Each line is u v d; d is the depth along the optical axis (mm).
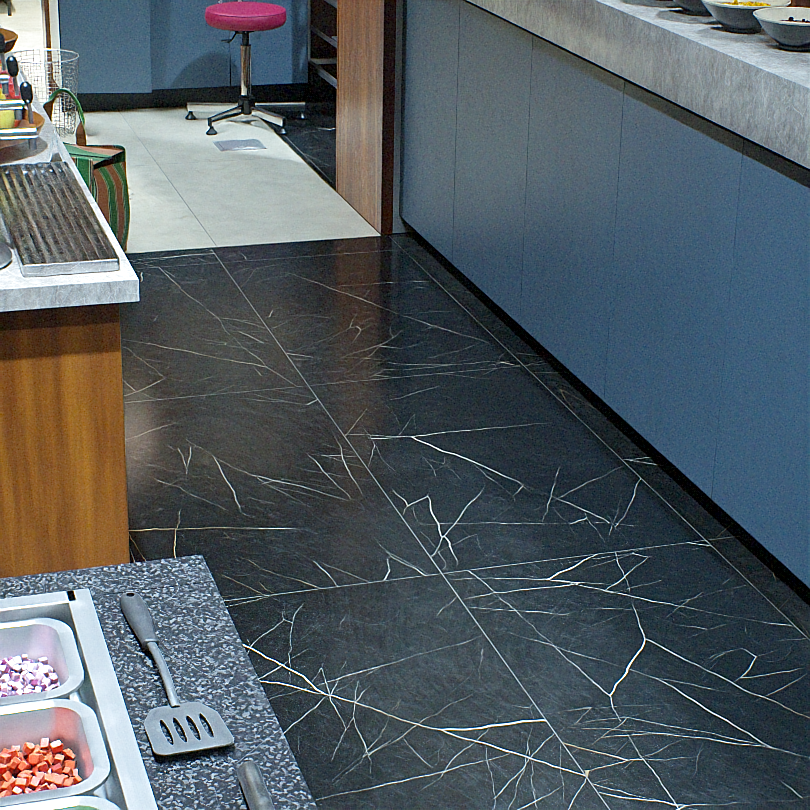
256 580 3983
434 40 5921
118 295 3054
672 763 3336
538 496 4426
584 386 5130
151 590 2011
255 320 5604
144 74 8179
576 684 3594
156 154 7539
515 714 3485
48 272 3055
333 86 8880
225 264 6136
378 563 4072
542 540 4198
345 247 6349
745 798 3236
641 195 4481
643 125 4432
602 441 4758
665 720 3475
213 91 8410
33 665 1935
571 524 4282
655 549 4166
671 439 4446
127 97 8300
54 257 3145
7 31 3834
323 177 7242
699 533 4250
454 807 3192
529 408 4965
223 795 1644
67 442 3154
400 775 3282
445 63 5835
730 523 4304
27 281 3030
